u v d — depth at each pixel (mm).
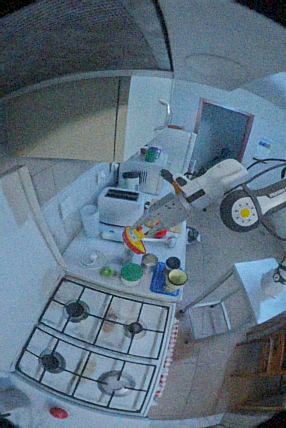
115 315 560
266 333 956
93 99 201
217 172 349
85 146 265
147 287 636
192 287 1540
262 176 2410
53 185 564
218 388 555
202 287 1539
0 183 284
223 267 1771
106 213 878
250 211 258
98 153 269
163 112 694
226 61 56
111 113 215
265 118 1685
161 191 1345
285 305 469
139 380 327
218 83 122
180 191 461
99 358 396
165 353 427
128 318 555
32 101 209
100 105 208
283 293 532
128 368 372
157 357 395
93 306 582
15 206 351
